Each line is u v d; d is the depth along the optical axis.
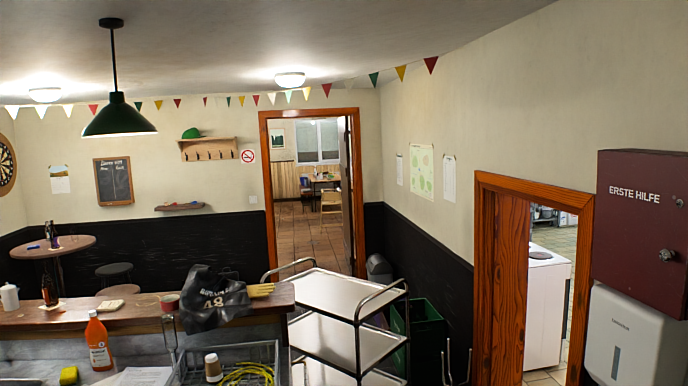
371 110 4.578
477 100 2.238
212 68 2.730
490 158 2.138
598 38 1.300
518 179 1.841
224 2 1.377
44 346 1.724
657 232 0.983
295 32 1.871
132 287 3.107
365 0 1.447
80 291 4.411
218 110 4.352
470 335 2.532
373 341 2.575
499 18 1.751
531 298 2.893
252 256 4.628
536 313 2.917
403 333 2.910
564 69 1.495
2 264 3.742
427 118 3.067
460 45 2.349
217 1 1.360
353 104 4.541
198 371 1.637
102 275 3.450
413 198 3.560
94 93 3.550
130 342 1.777
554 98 1.573
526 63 1.743
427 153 3.114
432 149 2.999
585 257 1.420
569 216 7.247
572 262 5.328
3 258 3.766
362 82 4.007
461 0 1.481
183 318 1.749
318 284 2.738
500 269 2.298
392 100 4.049
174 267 4.524
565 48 1.476
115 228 4.373
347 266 5.657
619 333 1.126
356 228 4.842
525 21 1.717
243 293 1.855
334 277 2.854
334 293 2.573
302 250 6.528
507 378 2.414
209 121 4.355
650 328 1.011
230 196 4.499
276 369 1.487
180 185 4.408
